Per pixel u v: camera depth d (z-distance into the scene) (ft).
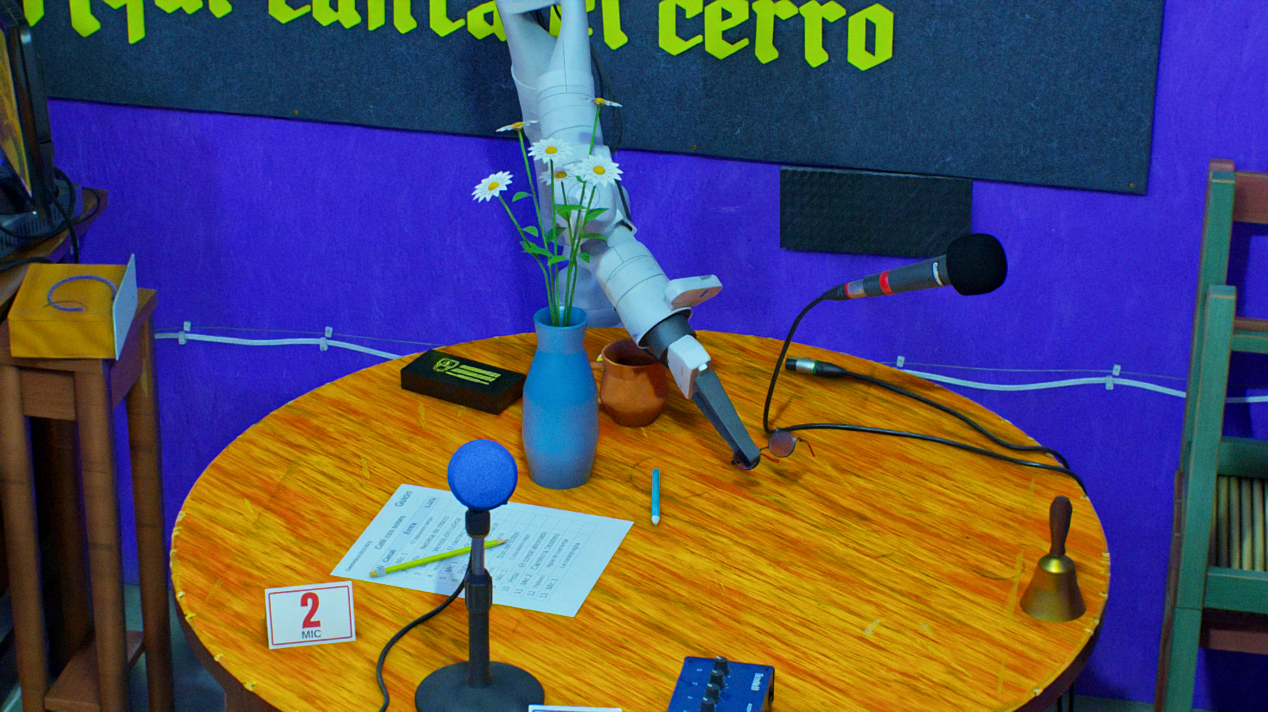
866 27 13.335
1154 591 14.336
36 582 12.980
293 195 14.350
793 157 13.668
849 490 11.348
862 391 12.091
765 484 11.382
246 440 11.649
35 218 13.264
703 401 11.287
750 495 11.303
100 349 12.329
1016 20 13.184
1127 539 14.247
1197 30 13.125
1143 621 14.416
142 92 14.185
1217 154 13.347
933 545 10.982
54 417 12.601
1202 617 12.553
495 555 10.872
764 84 13.545
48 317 12.268
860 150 13.589
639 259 11.325
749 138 13.672
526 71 12.055
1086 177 13.429
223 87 14.090
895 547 10.965
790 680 10.148
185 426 15.022
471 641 9.866
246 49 13.982
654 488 11.281
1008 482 11.420
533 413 11.205
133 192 14.515
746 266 14.036
